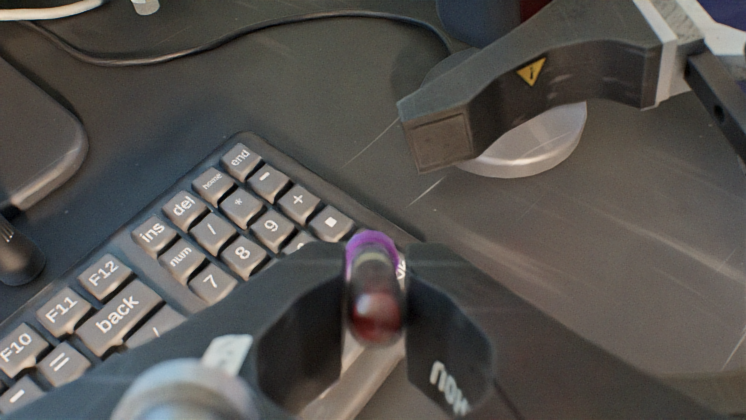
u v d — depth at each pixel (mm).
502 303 115
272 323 105
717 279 272
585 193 302
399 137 328
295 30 385
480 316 109
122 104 350
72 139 319
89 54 378
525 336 102
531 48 186
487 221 294
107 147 331
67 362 233
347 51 371
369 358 241
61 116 329
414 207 301
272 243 264
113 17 399
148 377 68
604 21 185
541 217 295
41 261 285
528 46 187
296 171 293
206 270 256
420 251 142
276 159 297
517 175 308
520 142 304
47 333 246
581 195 302
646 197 300
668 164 311
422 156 194
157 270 262
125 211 305
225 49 376
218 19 394
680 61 181
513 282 274
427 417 240
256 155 291
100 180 317
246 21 392
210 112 344
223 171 293
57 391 84
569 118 313
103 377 88
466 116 184
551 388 87
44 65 373
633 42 177
